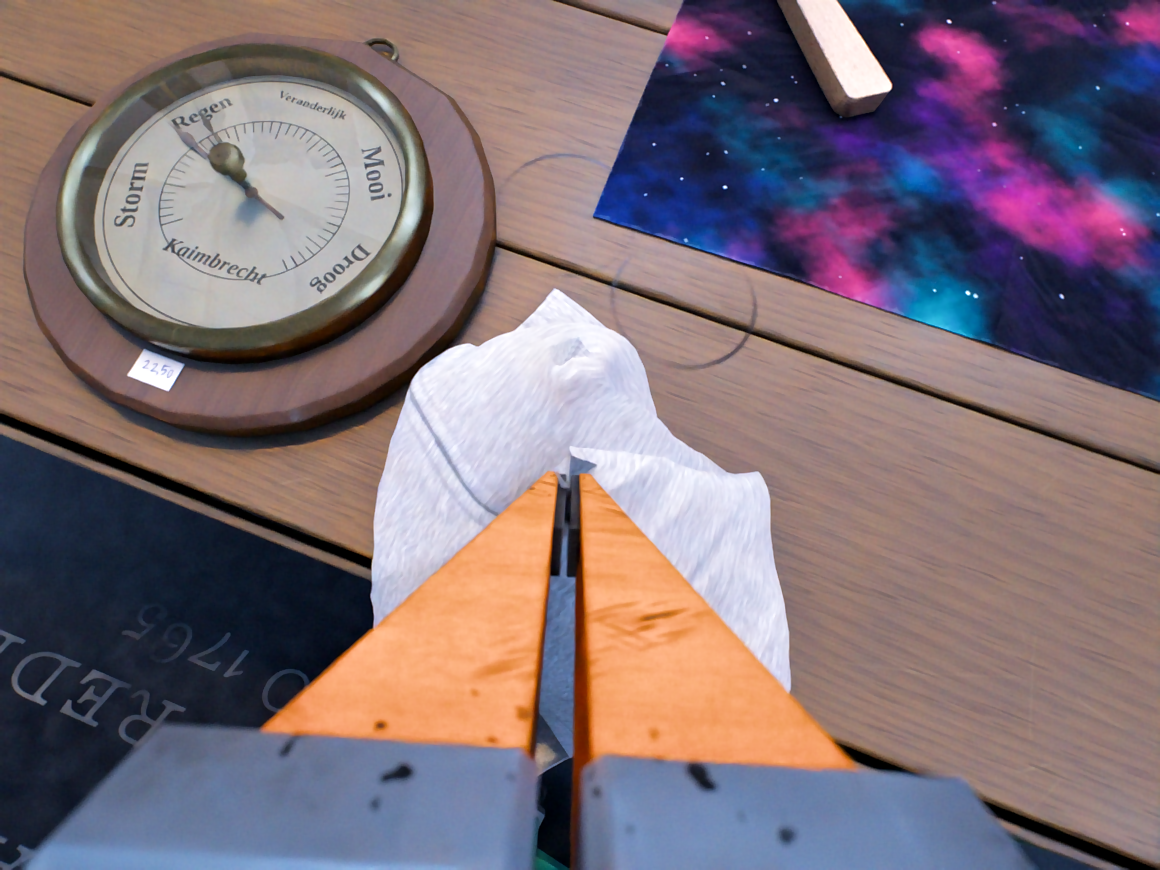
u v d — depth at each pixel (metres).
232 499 0.225
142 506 0.973
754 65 0.289
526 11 0.297
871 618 0.218
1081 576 0.225
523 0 0.299
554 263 0.259
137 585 0.939
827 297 0.255
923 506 0.231
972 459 0.236
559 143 0.275
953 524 0.229
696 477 0.171
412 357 0.226
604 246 0.260
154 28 0.288
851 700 0.210
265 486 0.227
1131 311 0.256
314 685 0.051
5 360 0.238
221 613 0.930
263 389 0.219
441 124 0.254
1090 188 0.273
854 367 0.250
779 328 0.251
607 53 0.290
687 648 0.062
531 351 0.168
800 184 0.270
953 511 0.230
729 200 0.267
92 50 0.283
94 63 0.281
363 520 0.224
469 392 0.180
